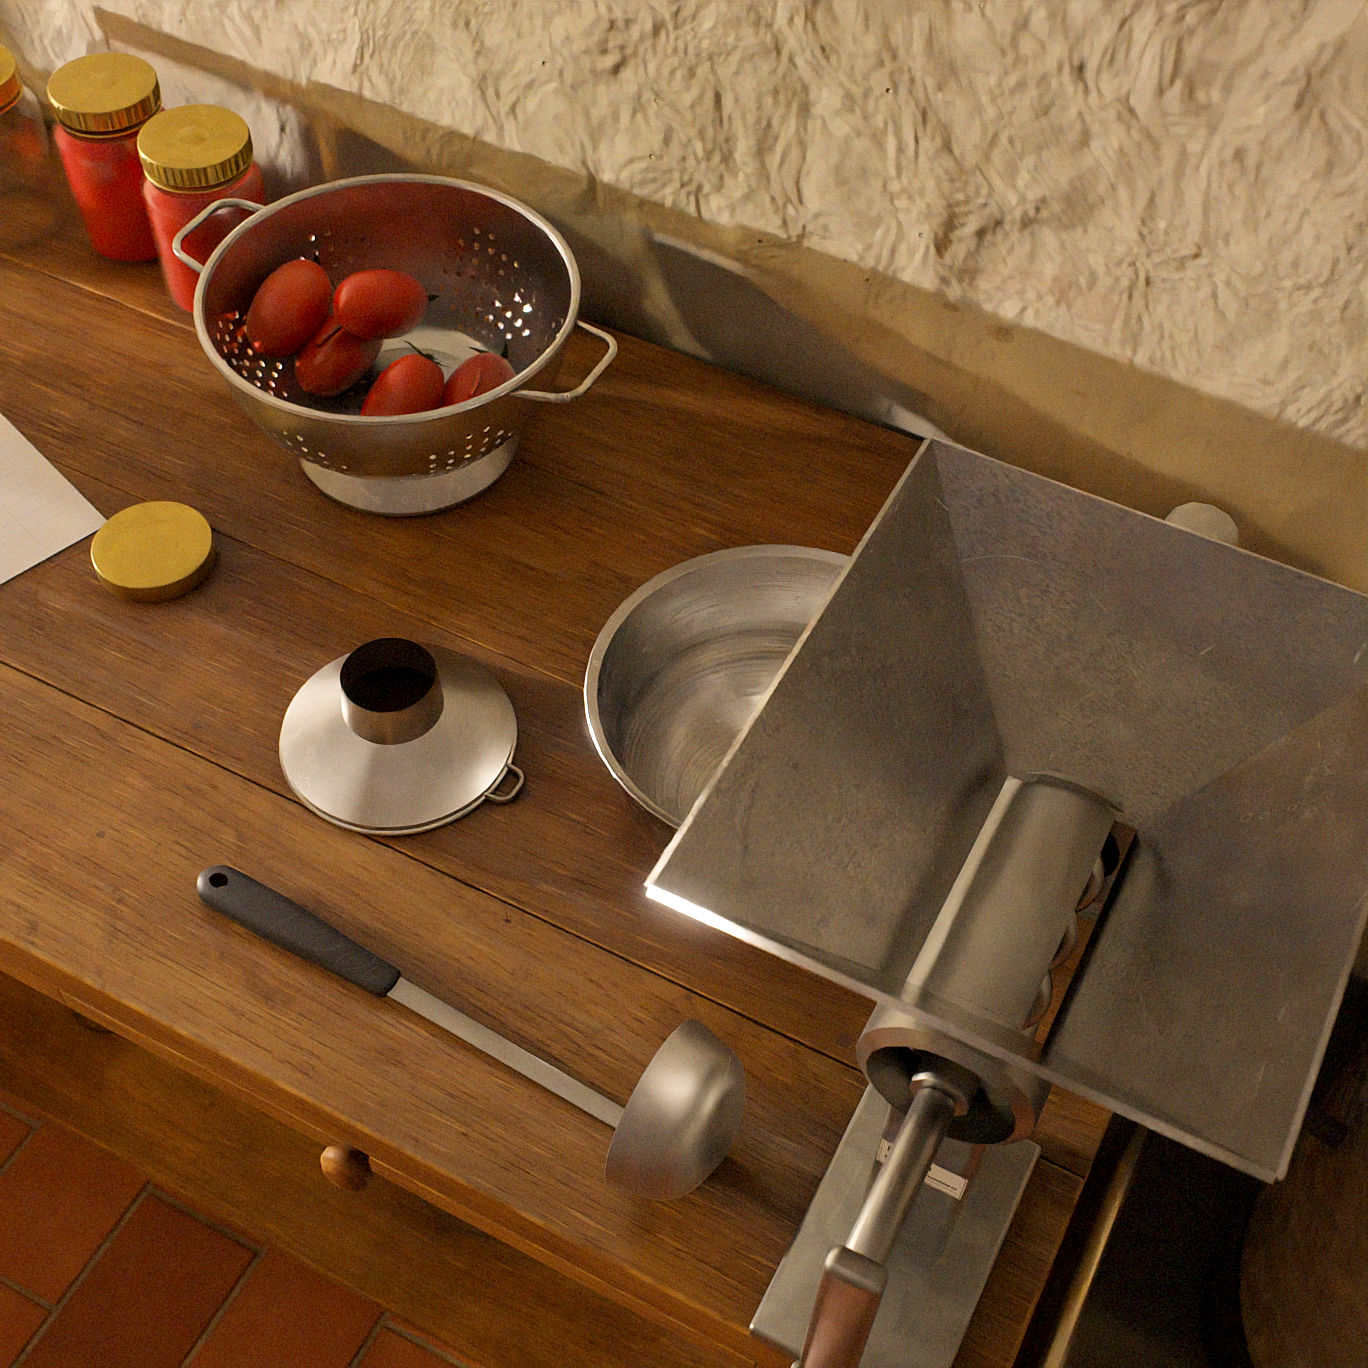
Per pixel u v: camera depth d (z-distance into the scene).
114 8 1.264
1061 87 0.953
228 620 1.073
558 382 1.210
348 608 1.080
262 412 1.037
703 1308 0.820
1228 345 1.020
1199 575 0.647
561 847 0.975
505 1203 0.850
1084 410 1.105
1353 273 0.949
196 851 0.970
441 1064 0.893
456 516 1.130
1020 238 1.036
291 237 1.142
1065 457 1.140
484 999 0.916
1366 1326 0.968
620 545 1.117
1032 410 1.125
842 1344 0.639
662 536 1.122
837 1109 0.882
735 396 1.204
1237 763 0.664
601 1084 0.888
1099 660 0.672
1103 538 0.657
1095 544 0.659
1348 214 0.927
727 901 0.572
